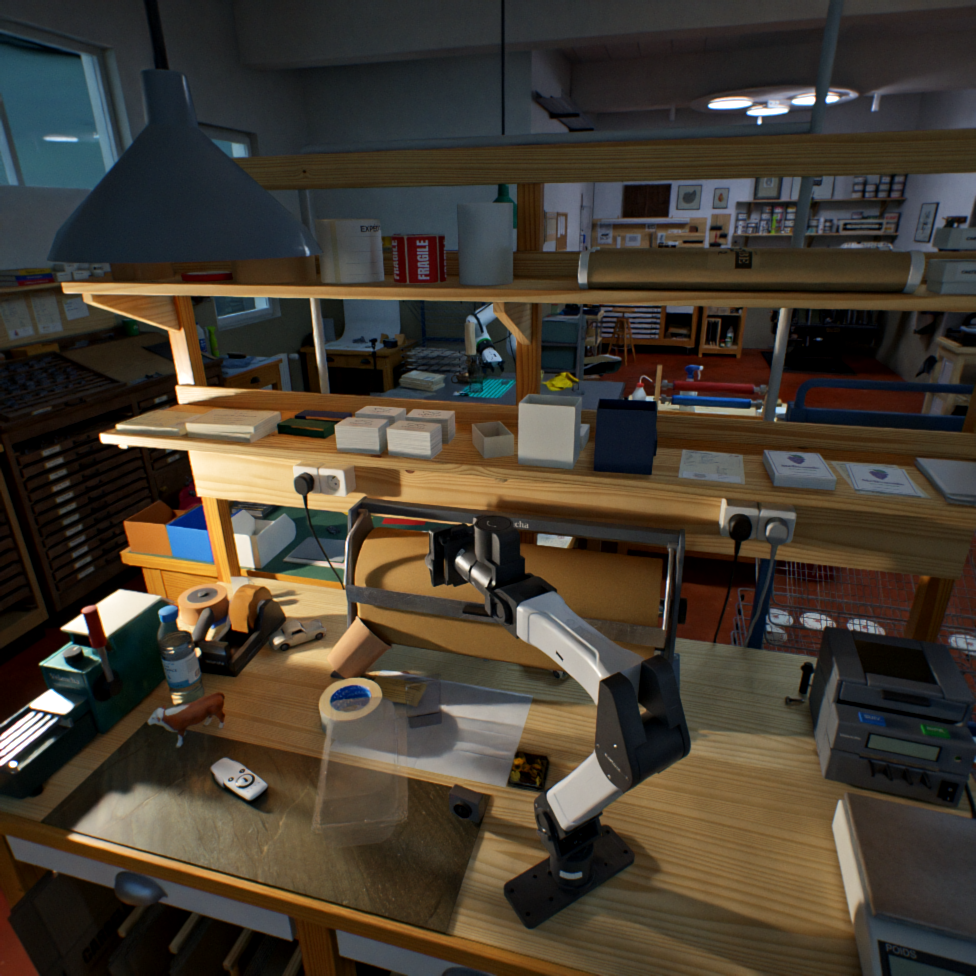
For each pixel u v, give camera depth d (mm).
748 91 5927
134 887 1041
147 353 3752
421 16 4375
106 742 1211
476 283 1066
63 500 3037
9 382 2995
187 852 994
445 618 1283
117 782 1120
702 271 925
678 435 1259
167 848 1001
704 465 1124
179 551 1872
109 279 1260
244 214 766
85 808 1071
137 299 1356
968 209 6392
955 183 6755
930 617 1275
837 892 928
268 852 993
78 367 3333
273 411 1358
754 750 1177
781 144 1034
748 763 1149
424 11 4359
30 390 2995
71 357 3418
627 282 961
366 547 1325
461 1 4281
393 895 928
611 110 6885
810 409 1268
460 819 1044
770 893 928
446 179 1188
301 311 5907
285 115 5402
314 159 1237
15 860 1158
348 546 1293
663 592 3356
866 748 1058
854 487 1023
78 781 1127
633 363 8675
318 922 925
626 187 9186
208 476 1604
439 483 1439
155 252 710
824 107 1019
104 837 1020
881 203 8487
